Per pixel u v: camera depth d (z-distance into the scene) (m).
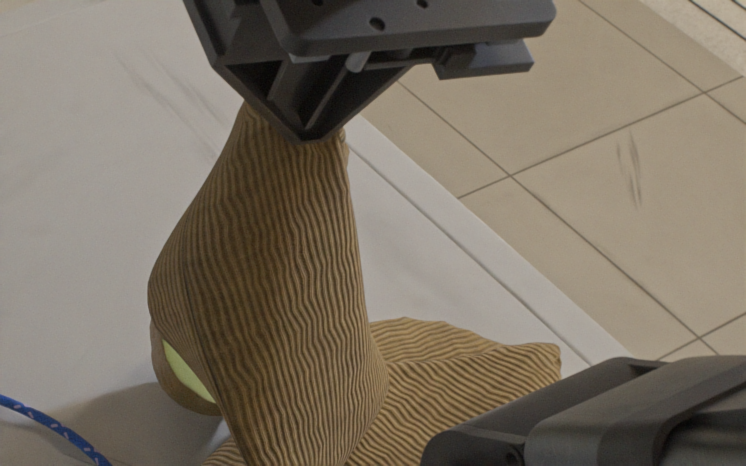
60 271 0.702
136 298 0.692
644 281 1.824
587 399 0.450
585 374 0.464
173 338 0.556
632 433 0.379
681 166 1.959
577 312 0.693
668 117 2.022
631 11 2.175
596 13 2.169
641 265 1.841
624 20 2.160
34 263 0.705
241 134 0.520
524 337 0.680
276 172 0.525
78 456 0.634
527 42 2.120
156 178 0.743
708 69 2.092
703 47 2.125
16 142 0.759
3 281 0.697
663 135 1.998
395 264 0.708
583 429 0.400
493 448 0.435
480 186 1.925
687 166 1.959
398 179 0.748
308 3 0.396
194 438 0.641
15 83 0.789
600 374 0.461
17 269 0.702
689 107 2.037
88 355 0.669
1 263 0.705
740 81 2.077
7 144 0.758
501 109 2.024
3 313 0.685
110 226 0.721
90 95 0.783
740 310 1.796
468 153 1.965
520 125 2.004
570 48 2.114
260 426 0.548
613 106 2.034
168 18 0.826
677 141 1.991
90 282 0.698
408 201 0.741
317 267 0.545
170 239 0.549
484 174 1.940
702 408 0.375
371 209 0.731
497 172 1.943
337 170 0.536
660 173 1.949
